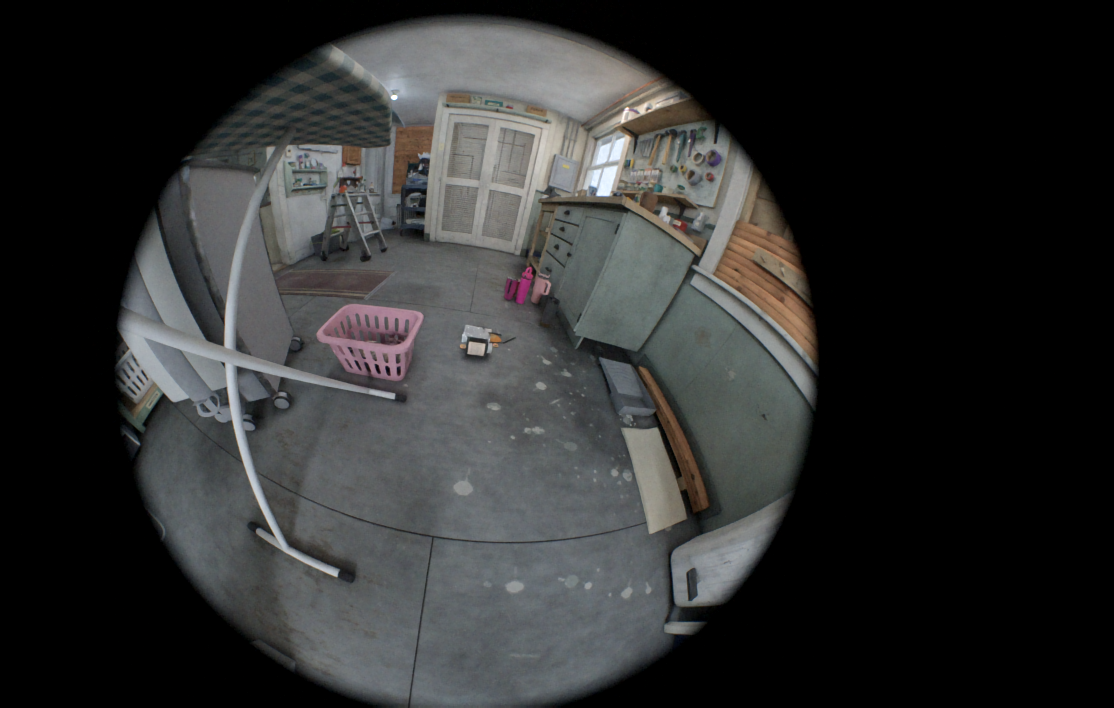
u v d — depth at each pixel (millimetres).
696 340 687
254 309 473
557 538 464
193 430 402
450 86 1100
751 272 313
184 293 172
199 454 359
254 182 324
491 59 579
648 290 854
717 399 529
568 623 258
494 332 1196
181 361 221
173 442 310
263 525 328
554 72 595
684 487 526
